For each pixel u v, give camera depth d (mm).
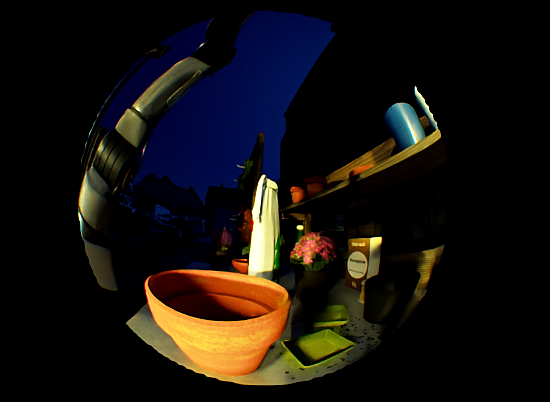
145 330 92
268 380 57
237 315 167
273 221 285
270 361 114
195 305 156
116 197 198
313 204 664
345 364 54
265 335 77
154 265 2839
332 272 626
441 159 124
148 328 106
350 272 442
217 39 155
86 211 94
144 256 2367
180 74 203
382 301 157
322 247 370
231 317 166
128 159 195
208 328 63
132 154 205
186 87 235
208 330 62
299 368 86
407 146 209
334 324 199
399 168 247
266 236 258
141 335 62
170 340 109
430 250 180
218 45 195
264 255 246
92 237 100
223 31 128
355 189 424
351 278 426
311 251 372
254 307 164
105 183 157
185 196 5390
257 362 83
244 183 1214
